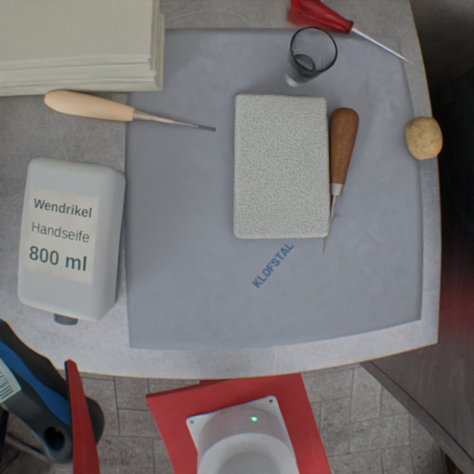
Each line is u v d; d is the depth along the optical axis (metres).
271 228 0.362
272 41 0.431
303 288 0.367
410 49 0.438
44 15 0.324
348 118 0.378
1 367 0.107
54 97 0.381
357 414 1.031
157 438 0.996
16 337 0.119
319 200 0.370
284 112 0.391
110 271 0.328
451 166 0.494
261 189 0.371
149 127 0.403
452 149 0.493
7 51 0.315
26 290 0.297
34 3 0.327
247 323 0.357
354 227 0.384
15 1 0.328
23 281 0.300
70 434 0.106
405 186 0.396
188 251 0.374
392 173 0.399
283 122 0.388
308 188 0.373
